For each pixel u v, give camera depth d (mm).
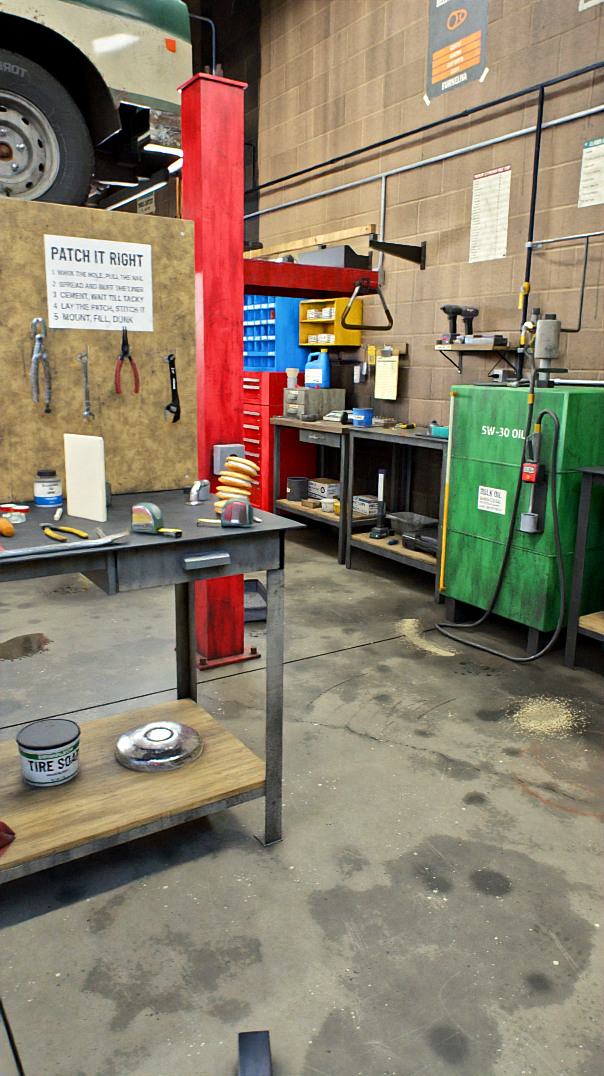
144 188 3958
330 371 5733
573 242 3850
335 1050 1475
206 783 2030
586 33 3666
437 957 1710
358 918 1827
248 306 5874
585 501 3201
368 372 5351
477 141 4304
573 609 3312
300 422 5202
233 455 3124
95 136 3523
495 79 4151
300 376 5743
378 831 2167
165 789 1998
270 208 6148
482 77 4222
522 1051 1479
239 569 1866
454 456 3765
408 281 4905
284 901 1880
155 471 2336
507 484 3499
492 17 4124
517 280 4171
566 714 2912
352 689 3108
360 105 5117
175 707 2471
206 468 3152
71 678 3172
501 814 2259
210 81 2849
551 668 3356
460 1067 1443
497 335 4159
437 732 2756
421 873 1992
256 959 1696
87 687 3088
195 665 2488
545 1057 1467
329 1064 1445
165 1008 1564
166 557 1753
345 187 5317
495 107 4172
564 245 3896
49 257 2052
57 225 2047
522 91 3945
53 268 2062
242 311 3102
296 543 5598
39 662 3334
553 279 3975
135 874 1970
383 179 4971
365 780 2431
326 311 5377
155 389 2285
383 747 2642
